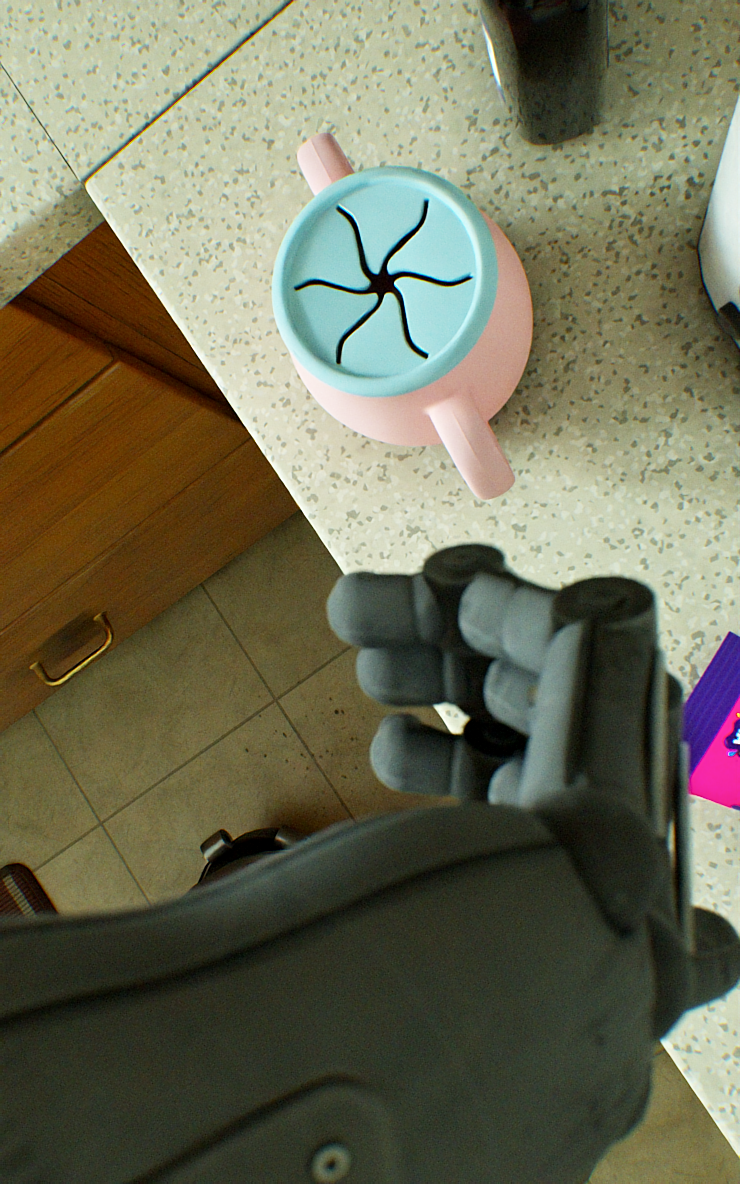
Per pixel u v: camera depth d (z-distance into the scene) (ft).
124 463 2.782
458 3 1.389
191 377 2.728
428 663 0.510
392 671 0.512
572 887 0.301
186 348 2.571
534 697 0.409
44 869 4.823
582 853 0.310
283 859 0.299
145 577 3.771
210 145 1.473
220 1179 0.250
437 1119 0.277
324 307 1.130
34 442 2.383
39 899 4.804
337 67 1.429
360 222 1.123
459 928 0.282
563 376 1.346
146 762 4.708
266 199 1.451
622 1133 0.373
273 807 4.556
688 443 1.306
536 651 0.437
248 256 1.455
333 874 0.288
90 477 2.732
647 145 1.326
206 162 1.474
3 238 1.552
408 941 0.277
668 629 1.307
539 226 1.357
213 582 4.646
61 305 2.096
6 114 1.554
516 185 1.366
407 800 4.410
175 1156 0.248
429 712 4.395
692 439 1.305
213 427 2.925
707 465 1.300
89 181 1.520
